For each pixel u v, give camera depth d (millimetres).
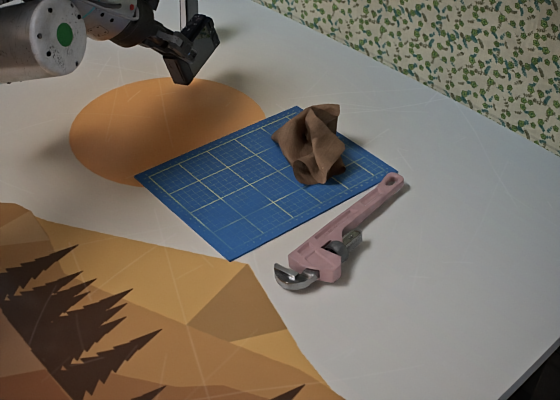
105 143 1201
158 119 1254
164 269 994
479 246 1042
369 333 921
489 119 1284
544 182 1156
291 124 1170
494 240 1052
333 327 927
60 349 885
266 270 998
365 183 1136
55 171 1144
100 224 1056
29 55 930
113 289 964
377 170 1161
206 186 1121
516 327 930
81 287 964
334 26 1463
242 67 1387
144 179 1129
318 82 1355
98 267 992
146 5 1127
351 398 846
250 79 1356
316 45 1459
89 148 1190
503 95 1244
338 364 884
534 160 1199
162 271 991
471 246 1042
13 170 1143
